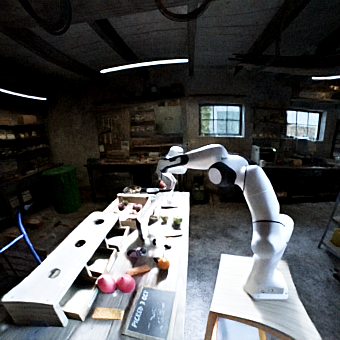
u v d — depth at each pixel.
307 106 2.752
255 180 0.548
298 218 2.336
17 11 0.797
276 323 0.481
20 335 0.456
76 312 0.455
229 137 3.182
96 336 0.432
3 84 2.245
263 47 1.490
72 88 3.000
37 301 0.417
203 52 2.076
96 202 3.257
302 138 2.698
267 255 0.471
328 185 2.641
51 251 1.234
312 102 2.694
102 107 3.241
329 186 2.644
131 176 2.980
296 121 3.028
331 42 1.517
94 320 0.474
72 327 0.454
